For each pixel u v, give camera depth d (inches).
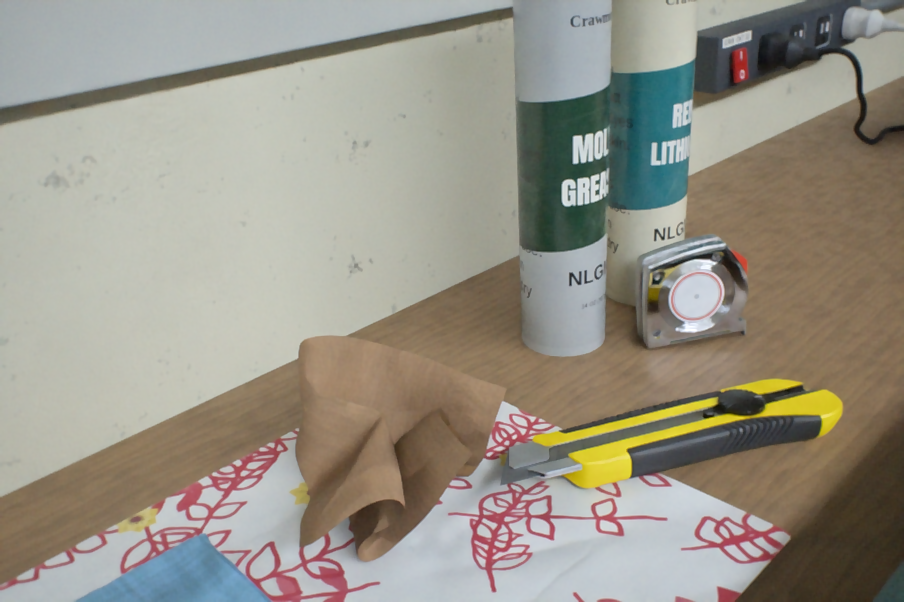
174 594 14.57
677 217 22.86
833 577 14.40
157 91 17.95
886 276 24.60
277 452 18.43
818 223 28.47
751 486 16.62
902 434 17.85
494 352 21.88
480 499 16.66
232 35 17.98
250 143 19.83
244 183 20.00
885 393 19.24
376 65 21.79
